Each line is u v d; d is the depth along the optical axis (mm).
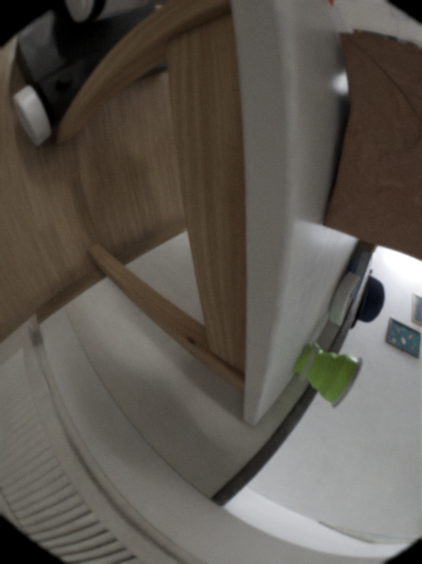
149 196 780
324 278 186
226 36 64
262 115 59
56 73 171
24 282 488
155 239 838
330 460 888
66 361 414
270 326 122
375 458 784
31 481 127
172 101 123
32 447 201
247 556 98
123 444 277
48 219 499
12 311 464
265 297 112
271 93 52
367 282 561
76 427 285
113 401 347
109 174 609
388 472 646
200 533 145
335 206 104
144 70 137
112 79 133
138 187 724
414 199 71
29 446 197
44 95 195
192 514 178
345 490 669
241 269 180
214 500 197
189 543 124
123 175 653
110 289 628
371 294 556
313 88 54
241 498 364
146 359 432
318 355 276
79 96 186
